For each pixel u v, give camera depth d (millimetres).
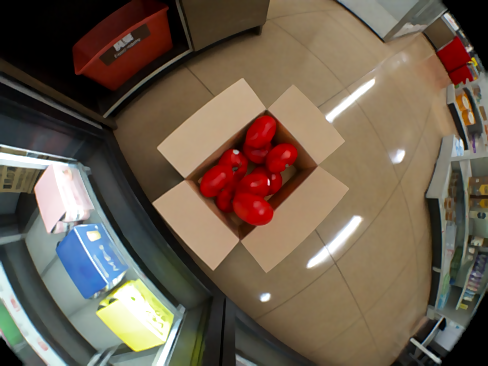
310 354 512
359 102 564
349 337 513
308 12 592
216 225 383
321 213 339
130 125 560
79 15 192
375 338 504
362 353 497
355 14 604
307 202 367
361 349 501
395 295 521
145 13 369
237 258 541
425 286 513
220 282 537
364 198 548
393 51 591
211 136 387
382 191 548
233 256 541
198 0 266
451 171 401
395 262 532
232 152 473
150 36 349
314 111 363
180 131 364
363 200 547
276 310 531
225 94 367
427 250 529
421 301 505
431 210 511
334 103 563
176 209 355
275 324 527
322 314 527
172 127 559
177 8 273
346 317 523
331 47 578
